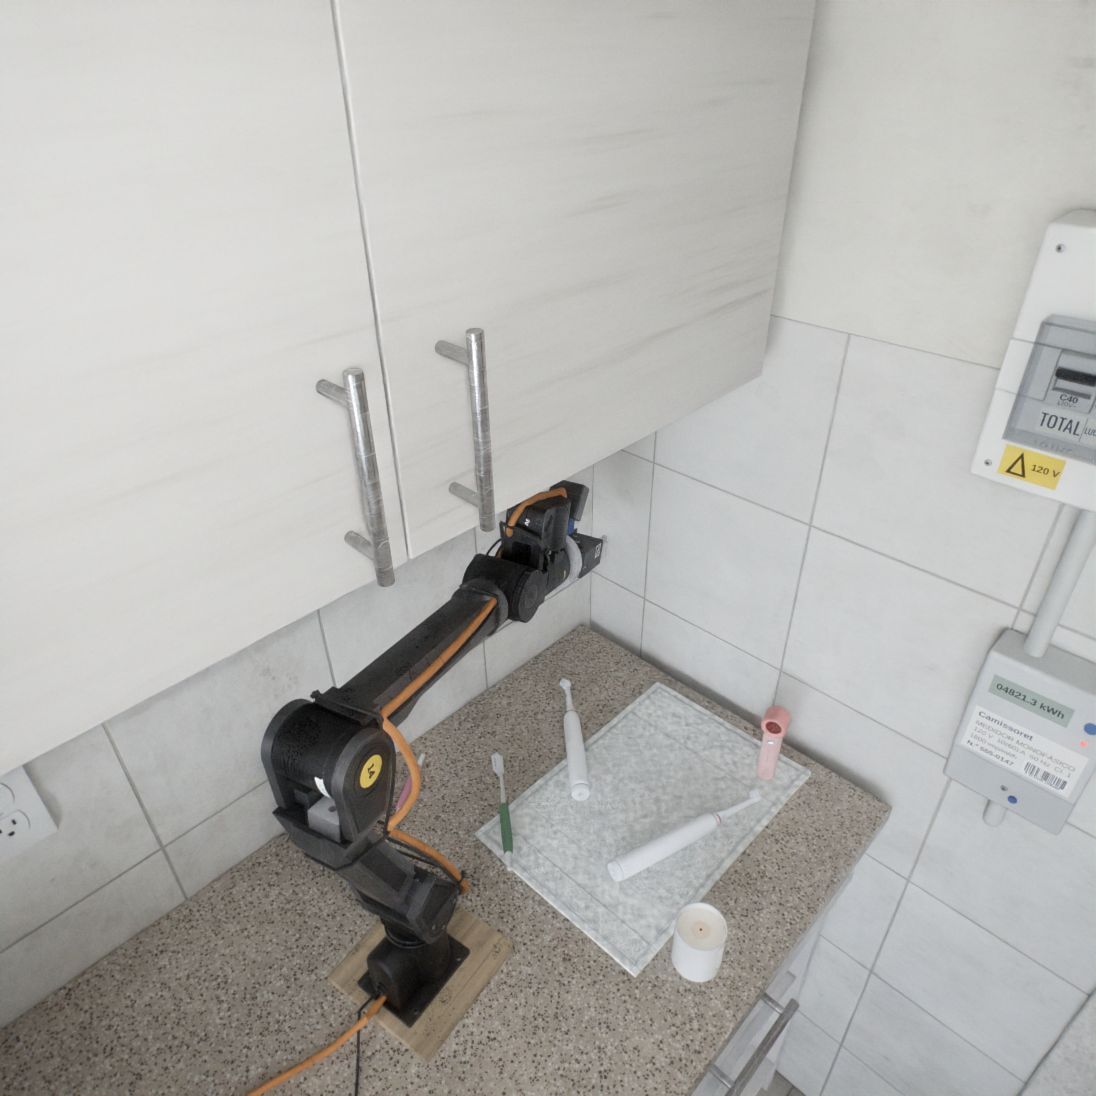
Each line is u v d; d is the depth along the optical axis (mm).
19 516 387
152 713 834
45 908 831
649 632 1315
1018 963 1061
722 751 1144
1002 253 730
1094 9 618
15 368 362
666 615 1268
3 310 350
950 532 877
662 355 733
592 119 559
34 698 428
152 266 387
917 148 743
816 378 913
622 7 539
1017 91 673
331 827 640
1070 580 775
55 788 786
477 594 780
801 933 922
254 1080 801
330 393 469
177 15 355
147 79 356
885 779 1090
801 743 1175
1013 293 738
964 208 737
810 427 945
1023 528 820
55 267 358
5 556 390
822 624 1055
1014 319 746
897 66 727
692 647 1256
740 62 653
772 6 655
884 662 1011
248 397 451
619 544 1276
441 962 861
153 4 347
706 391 816
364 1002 854
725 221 724
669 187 648
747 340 837
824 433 935
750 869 990
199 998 869
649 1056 815
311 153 423
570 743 1129
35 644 417
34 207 344
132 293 386
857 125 772
